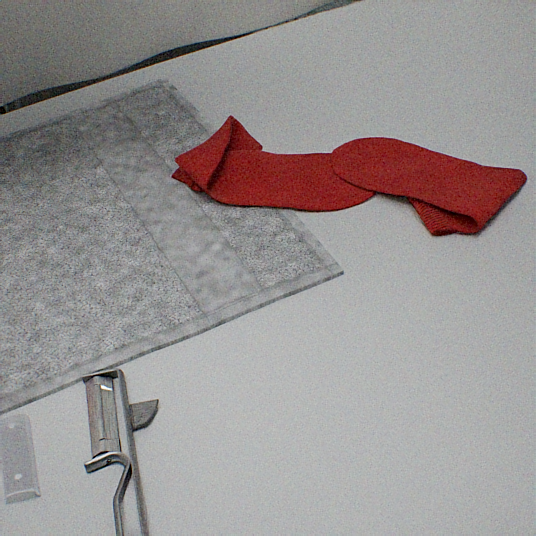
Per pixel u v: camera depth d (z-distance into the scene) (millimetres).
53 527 516
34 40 836
